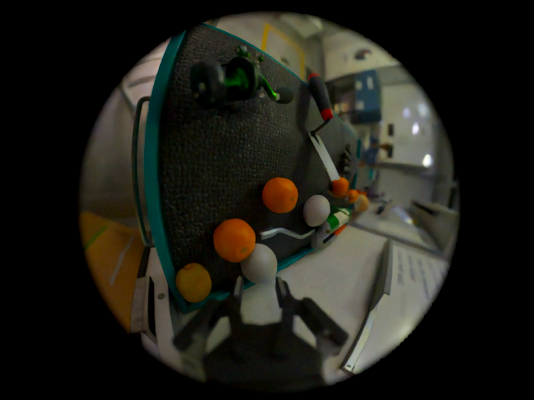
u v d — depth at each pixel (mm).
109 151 480
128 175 615
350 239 467
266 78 159
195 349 51
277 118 194
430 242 356
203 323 72
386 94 1293
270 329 74
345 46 1172
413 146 1062
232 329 67
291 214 279
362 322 142
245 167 181
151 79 502
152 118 82
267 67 153
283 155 223
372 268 283
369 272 269
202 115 124
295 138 233
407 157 1157
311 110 246
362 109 1344
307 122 245
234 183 176
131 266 425
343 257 346
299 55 1248
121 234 554
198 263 164
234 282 138
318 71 1584
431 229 451
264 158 198
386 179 1616
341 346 56
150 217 103
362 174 1036
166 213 126
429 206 554
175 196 129
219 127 142
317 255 358
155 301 115
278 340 59
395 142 1250
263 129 183
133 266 434
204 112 125
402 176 1408
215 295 183
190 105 112
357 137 756
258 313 175
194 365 77
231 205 181
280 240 276
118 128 481
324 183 350
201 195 150
